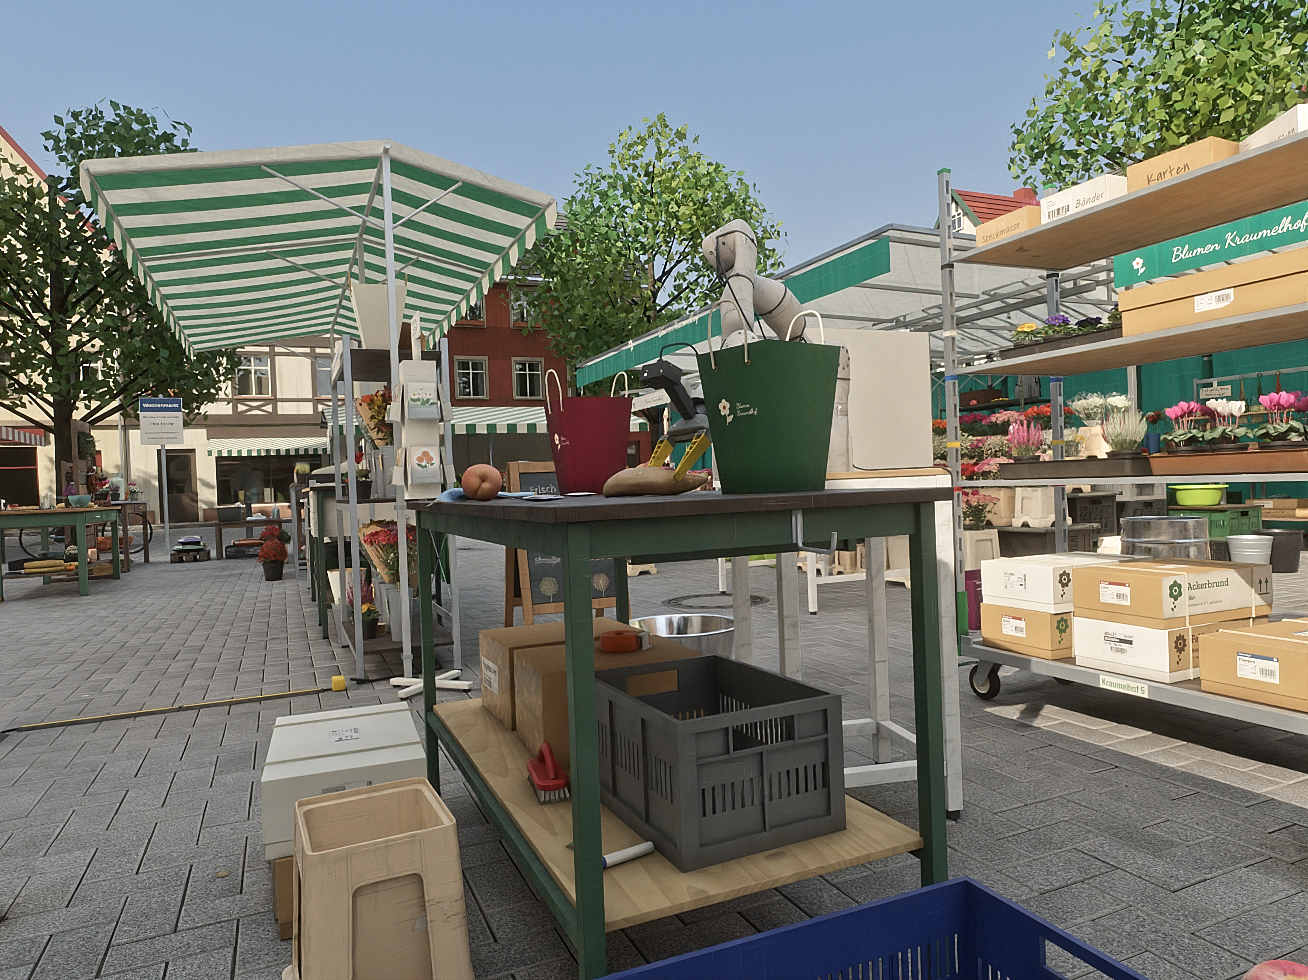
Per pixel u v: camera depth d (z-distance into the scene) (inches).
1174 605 93.38
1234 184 89.67
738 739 64.37
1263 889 63.33
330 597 196.93
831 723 53.17
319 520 189.94
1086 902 62.46
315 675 153.21
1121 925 59.16
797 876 48.16
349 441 143.35
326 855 45.95
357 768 63.70
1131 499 242.97
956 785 78.18
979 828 76.09
